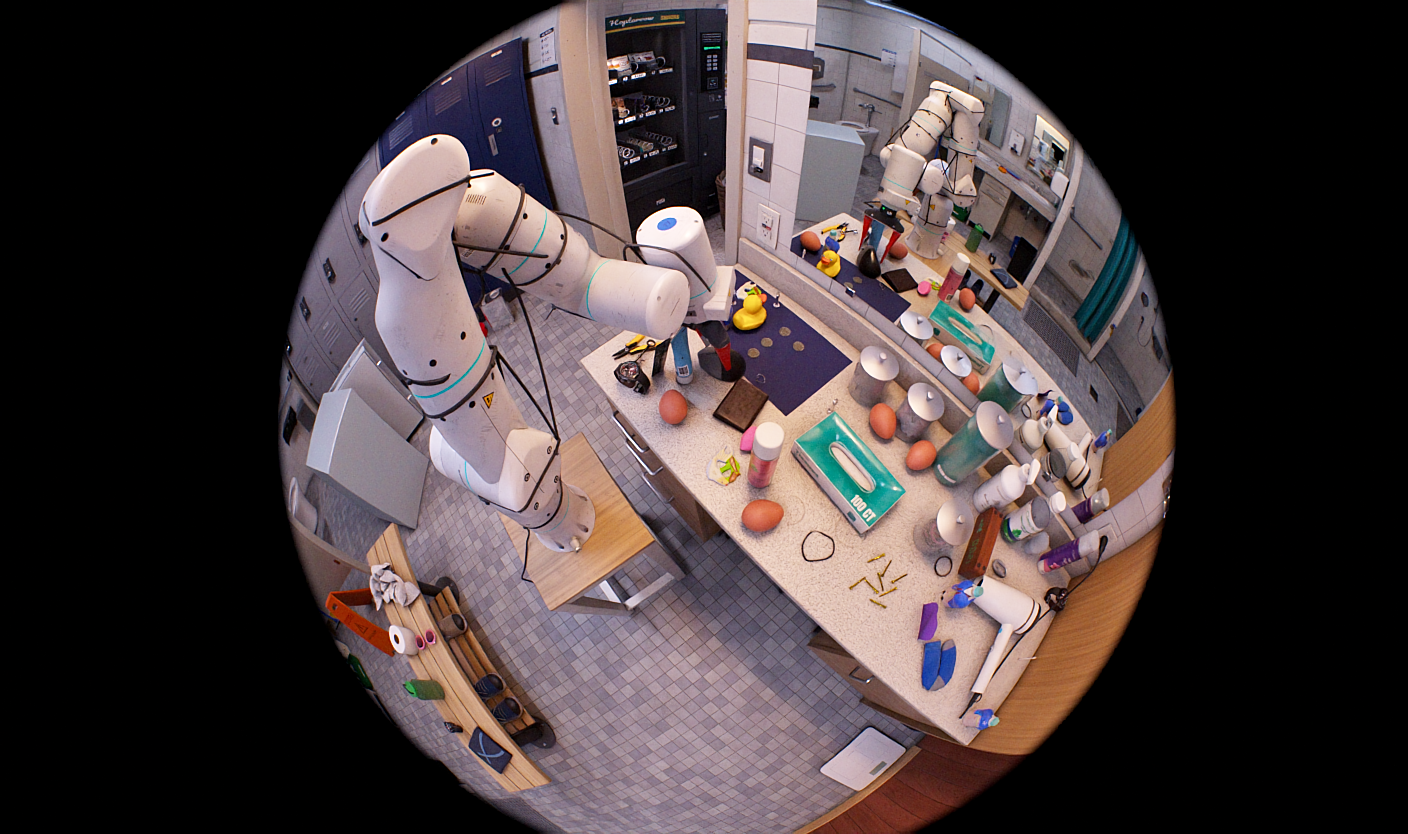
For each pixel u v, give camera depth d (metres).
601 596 1.414
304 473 1.355
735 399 0.822
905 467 0.776
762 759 1.069
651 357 0.903
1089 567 0.532
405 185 0.135
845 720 1.148
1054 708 0.261
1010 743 0.298
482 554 1.455
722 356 0.754
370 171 0.659
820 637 1.181
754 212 0.900
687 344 0.790
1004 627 0.544
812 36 0.377
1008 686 0.499
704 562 1.499
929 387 0.743
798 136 0.624
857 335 0.889
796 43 0.413
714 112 1.798
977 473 0.766
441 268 0.222
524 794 0.788
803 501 0.743
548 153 1.591
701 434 0.810
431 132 0.873
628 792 0.938
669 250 0.472
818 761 1.048
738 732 1.141
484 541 1.486
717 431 0.814
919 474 0.768
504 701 0.972
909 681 0.555
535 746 1.009
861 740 1.068
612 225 1.859
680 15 0.973
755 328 0.947
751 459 0.671
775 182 0.773
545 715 1.112
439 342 0.255
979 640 0.578
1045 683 0.383
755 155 0.740
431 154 0.138
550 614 1.357
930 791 0.582
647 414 0.831
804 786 0.975
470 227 0.269
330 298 0.943
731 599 1.427
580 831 0.687
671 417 0.775
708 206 2.462
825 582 0.667
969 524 0.600
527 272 0.379
